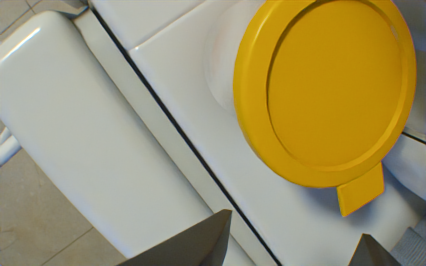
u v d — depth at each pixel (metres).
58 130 0.152
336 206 0.204
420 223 0.223
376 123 0.119
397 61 0.114
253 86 0.100
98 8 0.141
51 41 0.140
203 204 0.191
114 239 0.176
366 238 0.058
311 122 0.111
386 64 0.113
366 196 0.126
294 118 0.108
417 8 0.116
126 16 0.142
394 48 0.112
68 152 0.156
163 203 0.176
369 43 0.109
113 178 0.165
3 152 0.189
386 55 0.112
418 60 0.192
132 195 0.170
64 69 0.145
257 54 0.098
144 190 0.171
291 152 0.112
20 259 1.044
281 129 0.108
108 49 0.159
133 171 0.167
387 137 0.120
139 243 0.179
